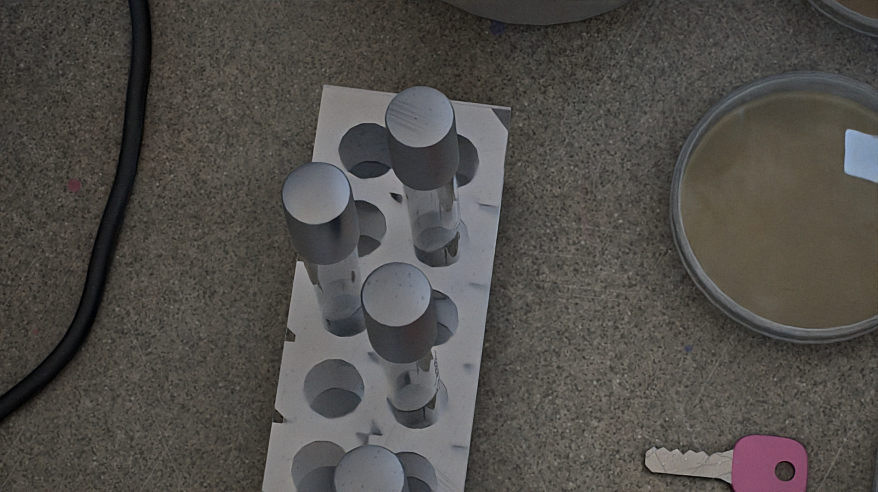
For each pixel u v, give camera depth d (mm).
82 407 819
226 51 855
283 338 826
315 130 847
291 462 743
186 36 856
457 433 745
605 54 856
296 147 845
